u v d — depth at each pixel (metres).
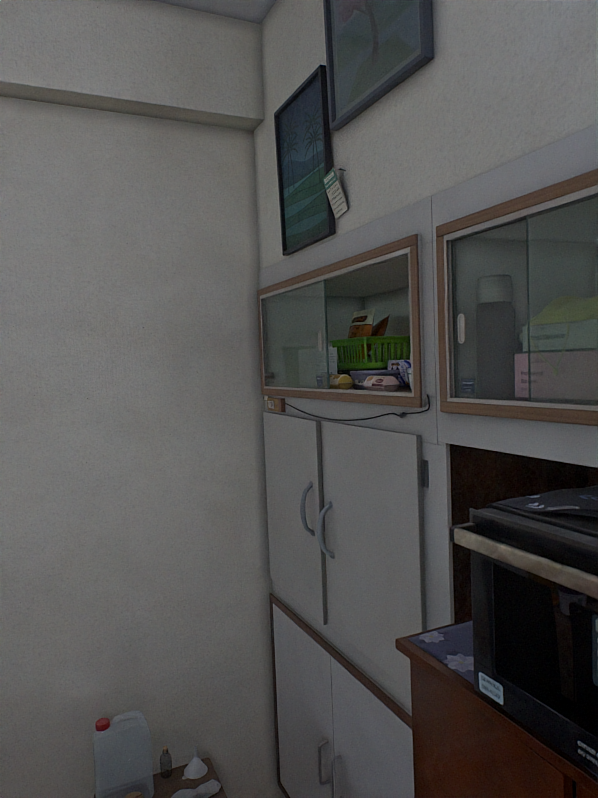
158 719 2.183
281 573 2.195
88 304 2.022
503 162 1.130
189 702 2.229
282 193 2.001
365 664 1.716
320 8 1.726
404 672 1.502
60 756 2.046
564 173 1.000
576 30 0.973
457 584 1.355
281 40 1.975
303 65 1.844
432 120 1.308
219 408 2.231
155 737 2.181
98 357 2.043
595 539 0.790
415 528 1.419
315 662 1.985
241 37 2.095
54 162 1.961
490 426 1.194
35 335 1.958
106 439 2.065
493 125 1.147
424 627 1.428
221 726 2.287
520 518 0.904
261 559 2.328
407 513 1.445
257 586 2.325
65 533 2.022
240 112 2.104
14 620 1.967
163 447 2.149
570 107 0.991
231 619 2.286
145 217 2.090
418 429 1.413
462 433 1.272
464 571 1.362
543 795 0.873
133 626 2.131
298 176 1.889
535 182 1.056
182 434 2.176
